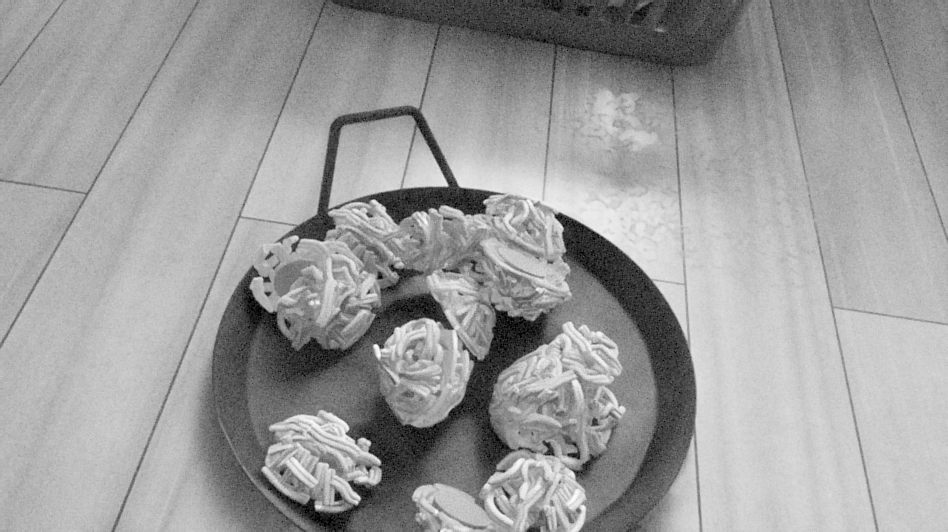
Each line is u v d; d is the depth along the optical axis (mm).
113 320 695
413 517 617
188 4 975
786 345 761
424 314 734
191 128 847
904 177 929
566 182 862
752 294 795
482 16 982
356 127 877
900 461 698
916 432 718
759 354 751
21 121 826
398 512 618
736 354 748
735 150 925
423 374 615
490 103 926
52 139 815
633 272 760
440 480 638
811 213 875
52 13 936
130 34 929
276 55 935
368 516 613
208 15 966
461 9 978
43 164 794
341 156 847
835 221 872
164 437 635
